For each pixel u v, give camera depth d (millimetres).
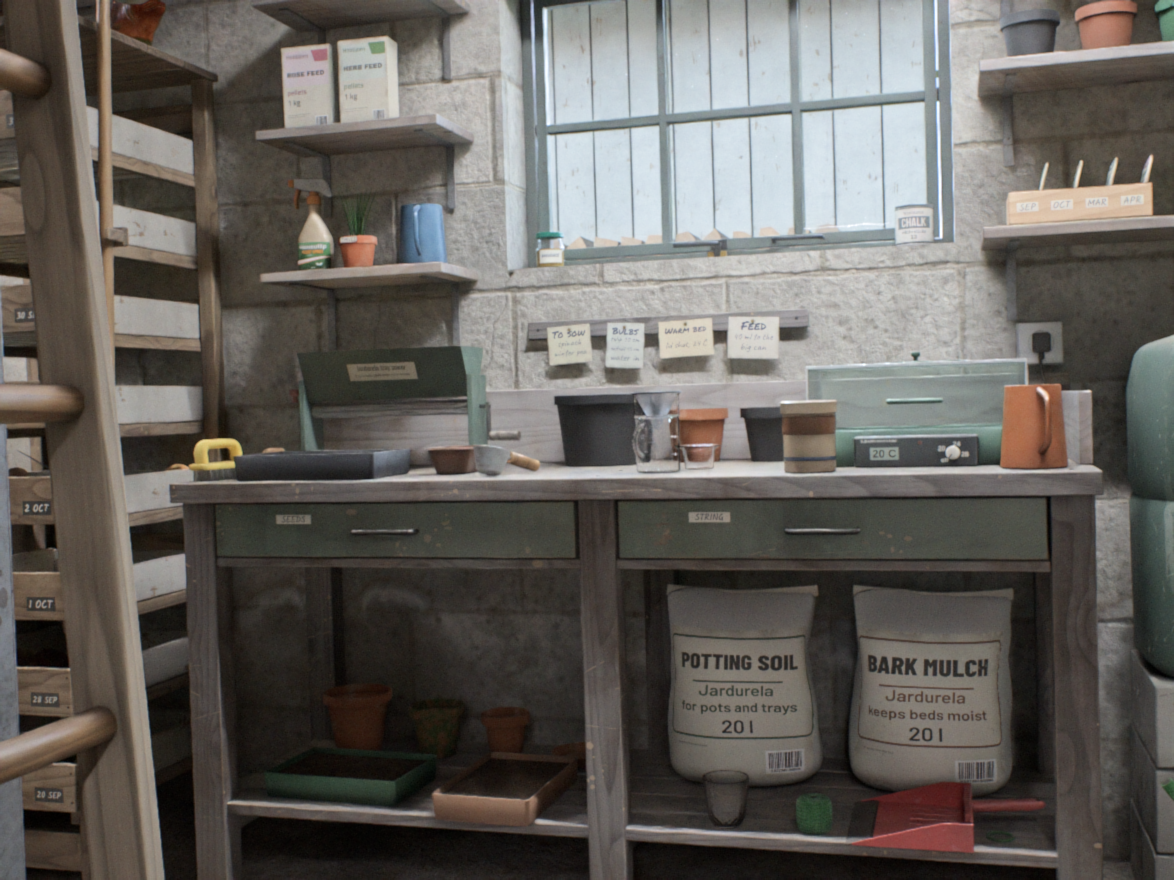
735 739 2562
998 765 2457
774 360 2834
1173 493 2274
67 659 2854
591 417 2693
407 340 3071
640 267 2910
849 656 2812
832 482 2214
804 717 2561
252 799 2624
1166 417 2275
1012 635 2718
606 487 2324
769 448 2689
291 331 3154
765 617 2589
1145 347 2408
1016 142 2682
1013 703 2722
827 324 2800
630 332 2901
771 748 2556
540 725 3013
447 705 2970
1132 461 2440
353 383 2849
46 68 1031
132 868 1038
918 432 2364
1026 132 2676
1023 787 2547
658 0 3035
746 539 2285
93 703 1042
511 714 2930
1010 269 2684
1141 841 2461
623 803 2369
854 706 2570
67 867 2700
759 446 2698
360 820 2524
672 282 2891
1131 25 2483
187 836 3017
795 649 2560
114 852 1042
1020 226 2464
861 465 2365
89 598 1040
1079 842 2151
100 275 1048
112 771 1040
